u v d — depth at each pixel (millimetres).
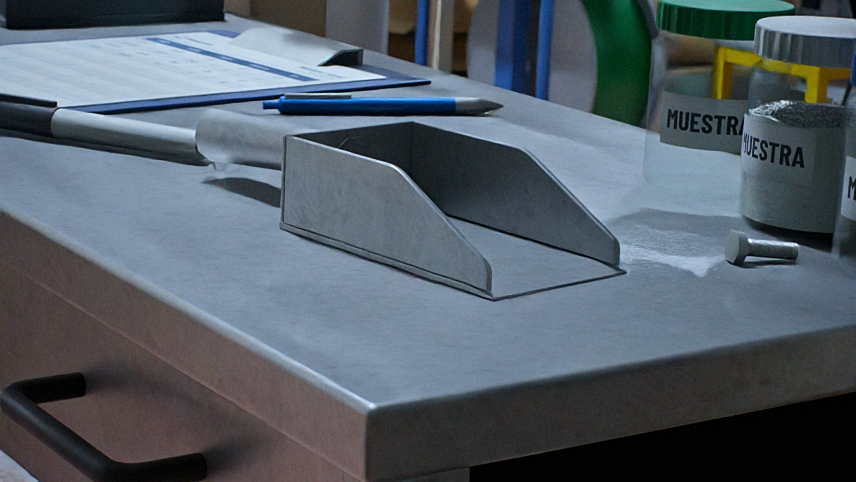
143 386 875
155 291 765
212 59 1269
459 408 660
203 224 865
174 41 1334
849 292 805
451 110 1141
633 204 942
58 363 951
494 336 723
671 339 729
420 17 4343
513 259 819
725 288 802
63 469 959
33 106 1024
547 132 1105
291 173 853
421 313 747
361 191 819
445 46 4550
